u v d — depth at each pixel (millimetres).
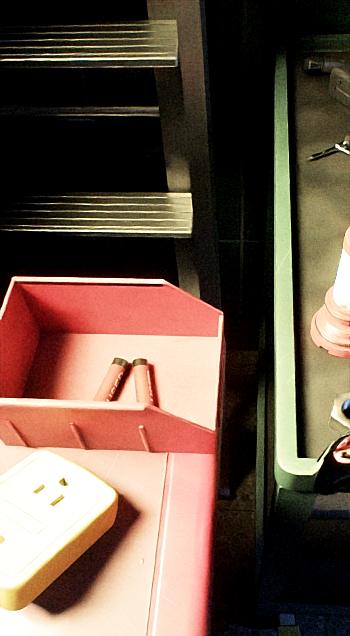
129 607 331
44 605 334
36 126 885
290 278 480
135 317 425
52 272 1181
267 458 1003
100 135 891
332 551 904
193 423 351
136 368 414
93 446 388
